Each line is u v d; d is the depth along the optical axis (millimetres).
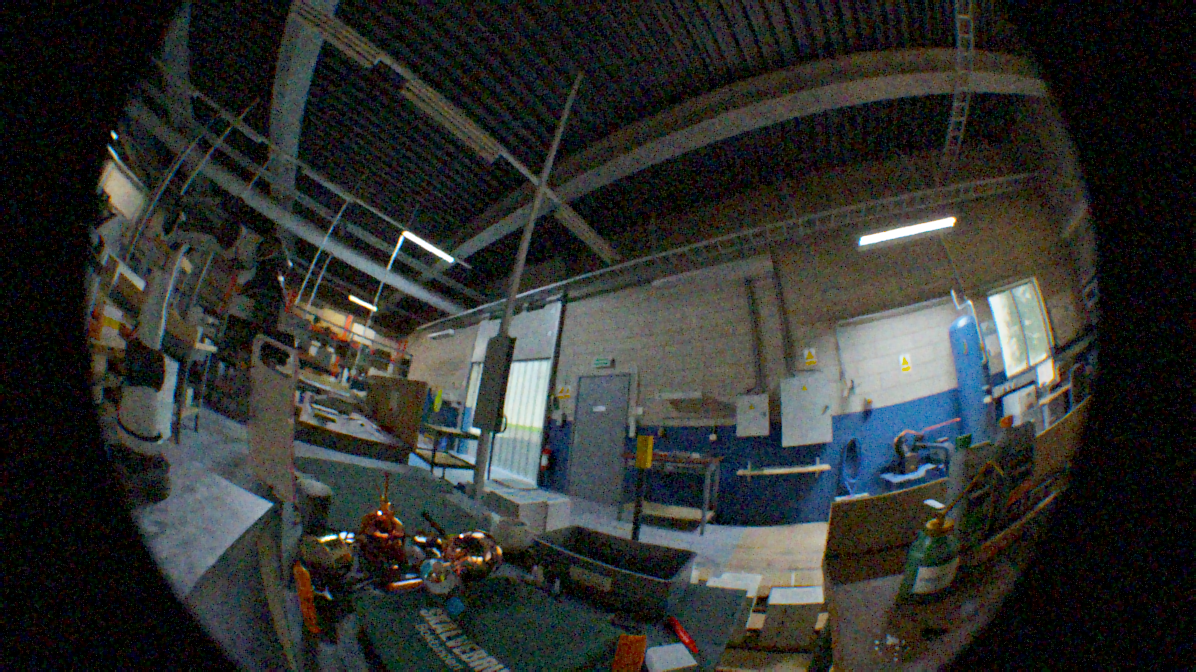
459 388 7247
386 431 1588
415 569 350
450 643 164
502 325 1487
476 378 7147
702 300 4159
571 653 192
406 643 130
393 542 364
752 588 647
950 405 1392
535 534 581
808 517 2088
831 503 348
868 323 2512
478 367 7317
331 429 994
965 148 1503
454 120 2688
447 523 642
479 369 7330
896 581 112
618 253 5624
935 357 1732
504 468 5287
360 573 252
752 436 2969
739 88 2624
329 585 173
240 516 139
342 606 147
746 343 3502
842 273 2933
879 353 2302
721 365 3602
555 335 5609
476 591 312
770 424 2895
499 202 5144
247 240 195
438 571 275
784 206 3814
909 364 1975
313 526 271
